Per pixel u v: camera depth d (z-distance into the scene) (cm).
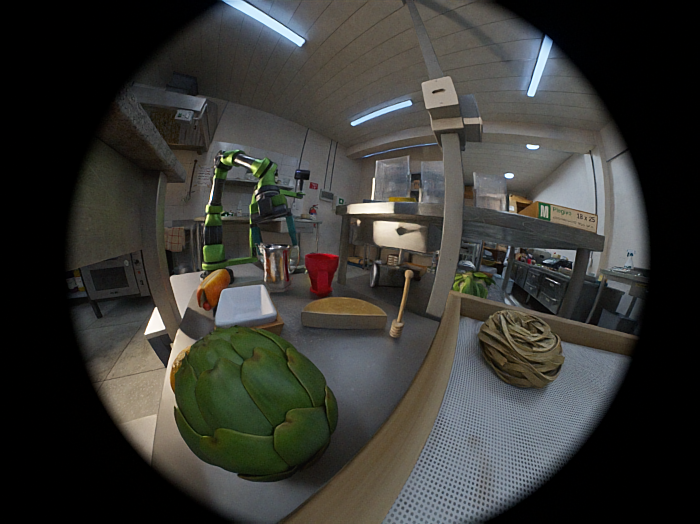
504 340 5.9
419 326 22.8
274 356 5.1
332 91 106.5
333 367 13.6
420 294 57.3
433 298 28.4
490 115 77.2
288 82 78.0
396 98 112.6
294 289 33.9
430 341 18.4
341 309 22.3
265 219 30.3
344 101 128.5
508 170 169.9
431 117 19.3
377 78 81.5
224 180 33.7
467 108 14.0
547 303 63.4
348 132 215.9
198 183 95.5
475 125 14.9
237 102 81.0
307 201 246.8
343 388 10.7
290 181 209.1
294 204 223.5
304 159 215.3
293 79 75.0
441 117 18.2
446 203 24.6
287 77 69.5
